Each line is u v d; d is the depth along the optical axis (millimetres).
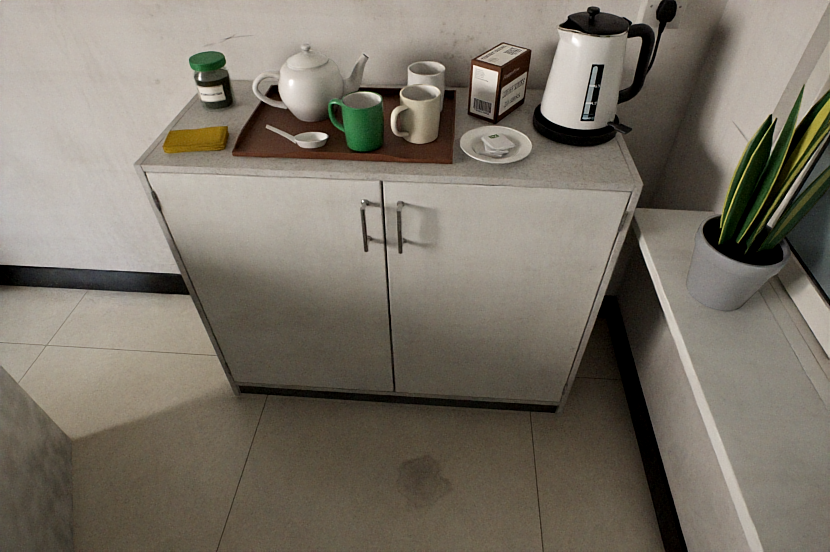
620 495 1345
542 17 1149
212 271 1193
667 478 1277
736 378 800
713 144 1131
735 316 894
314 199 1029
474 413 1522
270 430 1481
